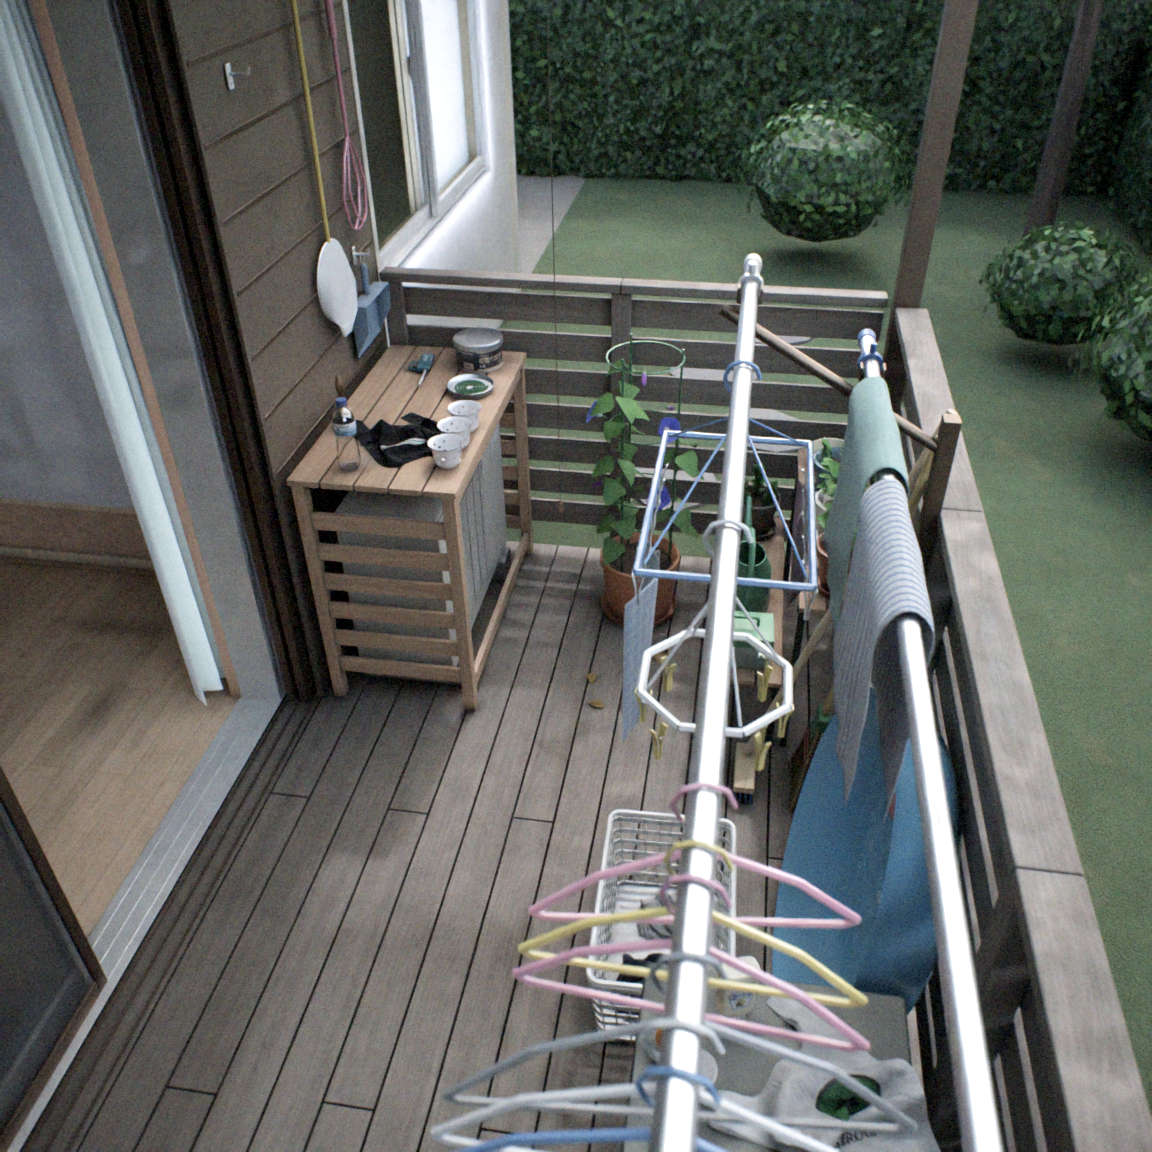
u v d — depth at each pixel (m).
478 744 3.152
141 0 2.123
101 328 2.611
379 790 3.004
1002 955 1.530
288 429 2.894
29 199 3.079
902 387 3.314
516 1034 2.395
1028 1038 1.546
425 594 3.027
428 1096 2.279
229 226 2.471
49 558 3.940
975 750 2.004
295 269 2.848
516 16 7.607
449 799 2.975
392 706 3.302
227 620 3.130
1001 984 1.571
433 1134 0.943
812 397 3.487
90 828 2.895
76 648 3.531
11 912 2.135
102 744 3.160
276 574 2.996
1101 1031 1.259
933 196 2.960
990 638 1.867
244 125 2.493
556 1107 0.971
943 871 1.067
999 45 7.234
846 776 1.683
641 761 3.091
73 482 3.699
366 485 2.811
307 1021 2.424
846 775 1.684
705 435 2.070
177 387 2.662
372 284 3.382
